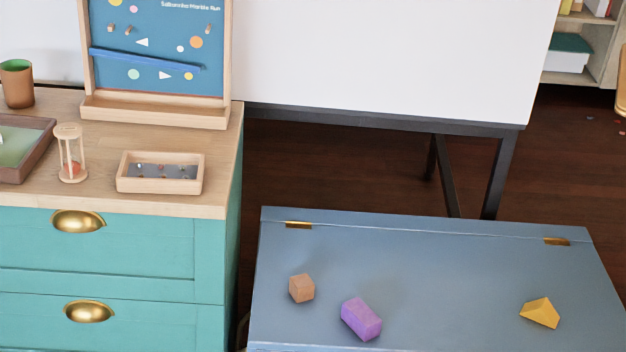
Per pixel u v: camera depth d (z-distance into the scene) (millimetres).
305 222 1773
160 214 1343
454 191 2450
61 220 1354
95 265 1446
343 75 1702
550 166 3048
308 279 1551
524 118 1746
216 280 1455
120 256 1434
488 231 1805
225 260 1445
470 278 1655
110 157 1437
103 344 1565
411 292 1602
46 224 1383
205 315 1506
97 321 1484
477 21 1620
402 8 1610
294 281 1542
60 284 1464
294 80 1713
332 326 1500
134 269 1451
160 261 1440
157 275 1459
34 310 1502
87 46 1515
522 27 1624
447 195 2428
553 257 1740
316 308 1539
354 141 3094
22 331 1546
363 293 1588
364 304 1501
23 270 1445
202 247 1410
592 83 3541
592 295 1639
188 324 1532
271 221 1775
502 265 1701
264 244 1698
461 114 1746
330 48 1667
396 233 1770
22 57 1705
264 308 1527
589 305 1611
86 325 1535
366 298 1575
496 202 1898
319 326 1497
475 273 1670
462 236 1780
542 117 3399
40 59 1706
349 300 1508
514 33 1632
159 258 1436
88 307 1479
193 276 1460
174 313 1504
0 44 1689
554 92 3625
